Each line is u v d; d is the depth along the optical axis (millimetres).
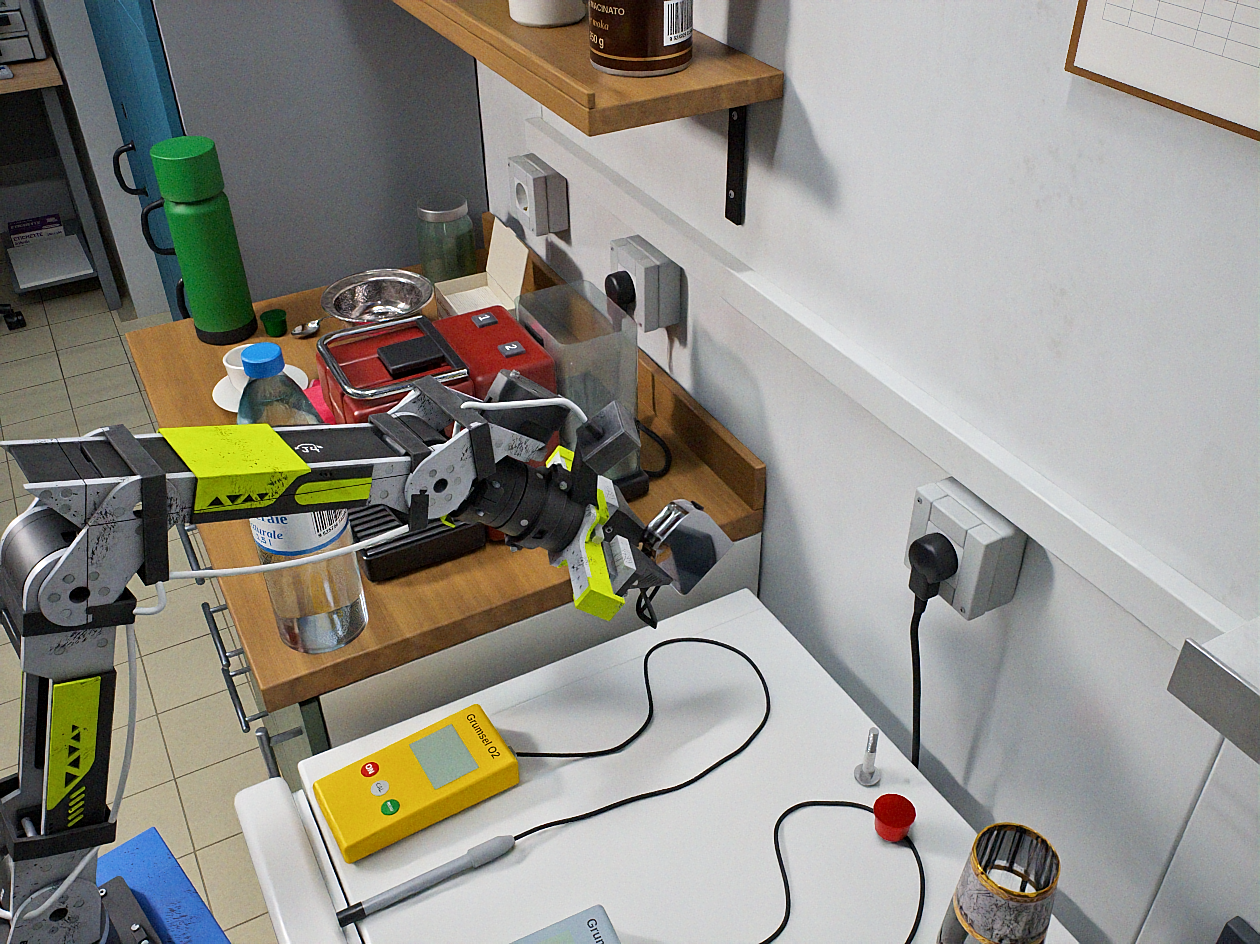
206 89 1546
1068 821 994
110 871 981
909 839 1026
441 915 977
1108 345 801
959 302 924
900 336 1004
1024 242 843
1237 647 509
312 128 1640
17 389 3270
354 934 981
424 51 1659
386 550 1195
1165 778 875
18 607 687
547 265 1667
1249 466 729
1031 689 986
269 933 1901
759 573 1376
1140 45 698
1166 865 904
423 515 833
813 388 1152
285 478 746
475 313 1232
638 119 988
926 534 971
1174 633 795
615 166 1398
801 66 1016
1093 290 799
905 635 1135
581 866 1013
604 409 907
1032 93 796
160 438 744
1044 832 1029
